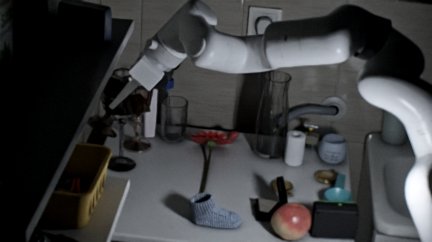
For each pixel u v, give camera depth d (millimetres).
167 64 1810
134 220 1940
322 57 1590
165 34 1792
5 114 1155
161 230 1910
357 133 2375
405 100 1504
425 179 1477
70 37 1391
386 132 2290
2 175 1018
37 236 1428
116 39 1400
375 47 1637
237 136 2280
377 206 2022
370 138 2320
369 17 1636
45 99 1200
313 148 2269
